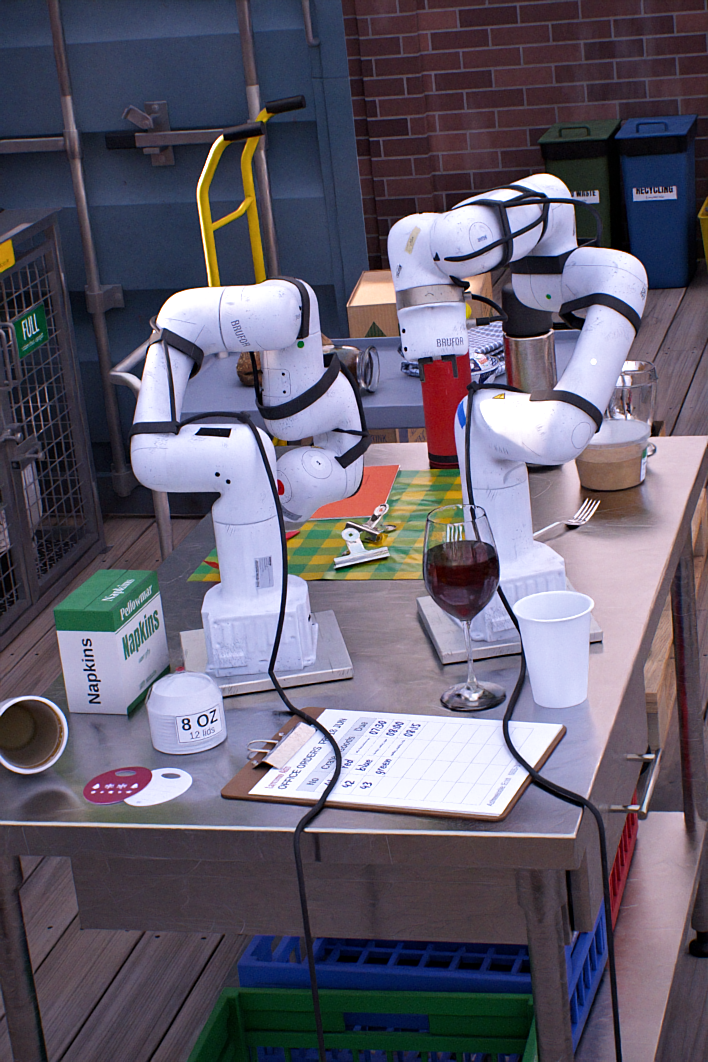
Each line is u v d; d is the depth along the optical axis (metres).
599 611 2.744
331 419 2.825
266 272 5.662
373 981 2.867
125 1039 3.544
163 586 2.987
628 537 2.984
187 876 2.421
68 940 3.866
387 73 8.260
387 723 2.481
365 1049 2.841
